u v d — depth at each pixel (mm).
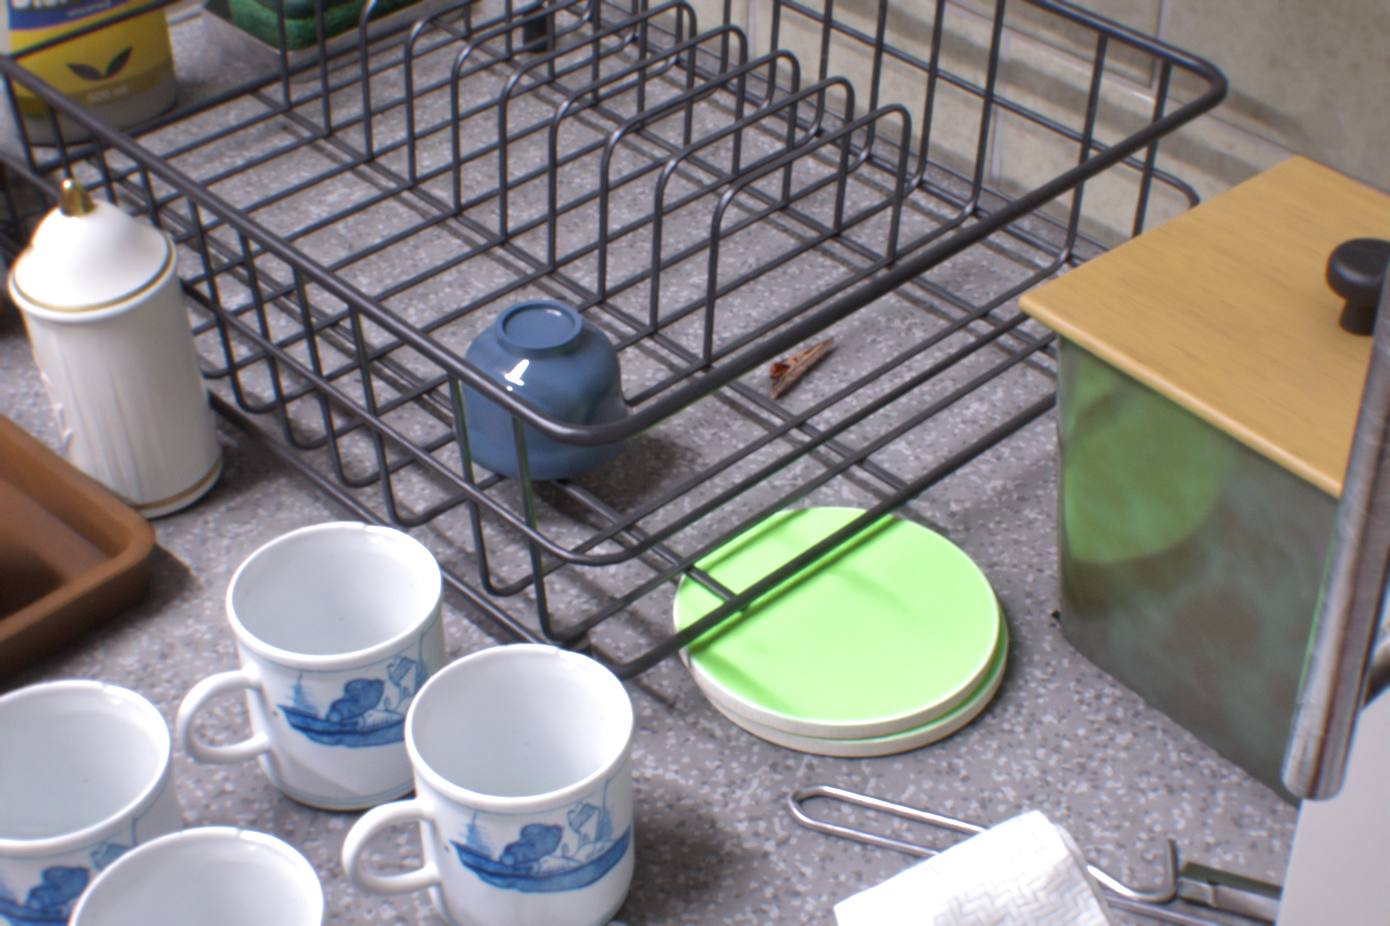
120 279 756
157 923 618
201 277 899
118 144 781
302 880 602
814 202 990
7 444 818
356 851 626
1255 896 671
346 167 967
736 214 982
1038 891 562
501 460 795
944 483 833
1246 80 863
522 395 782
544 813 620
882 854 690
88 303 753
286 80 999
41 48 942
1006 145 972
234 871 616
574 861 638
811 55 1039
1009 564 797
